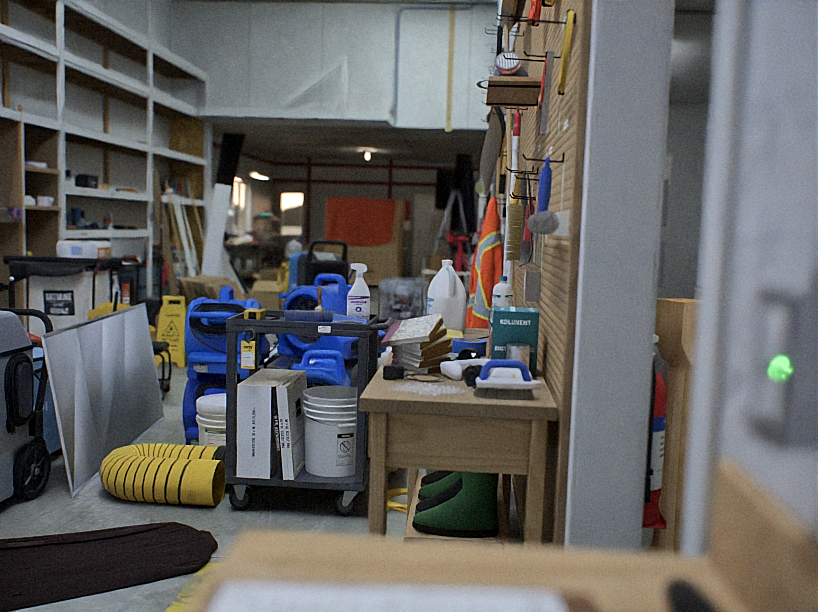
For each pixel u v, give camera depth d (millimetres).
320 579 701
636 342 1782
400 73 13216
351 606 645
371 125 13333
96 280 6363
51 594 2702
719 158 811
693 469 859
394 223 16070
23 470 3555
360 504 3724
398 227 16056
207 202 13496
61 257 6312
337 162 20418
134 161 12206
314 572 715
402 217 17001
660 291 7213
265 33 13325
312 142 16662
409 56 13178
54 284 6264
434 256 15666
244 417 3500
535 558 761
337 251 16213
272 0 13165
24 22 9120
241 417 3502
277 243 20734
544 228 1968
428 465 2060
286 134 15305
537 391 2153
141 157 12403
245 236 16560
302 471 3638
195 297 6929
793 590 569
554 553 775
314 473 3596
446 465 2057
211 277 7468
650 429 2117
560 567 743
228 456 3529
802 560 556
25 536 3229
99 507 3577
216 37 13392
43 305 6304
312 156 20173
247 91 13437
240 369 4374
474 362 2336
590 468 1817
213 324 4374
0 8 8655
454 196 16540
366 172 20385
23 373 3503
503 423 2035
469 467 2052
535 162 3136
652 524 2181
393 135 14883
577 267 1859
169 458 3682
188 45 13441
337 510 3559
